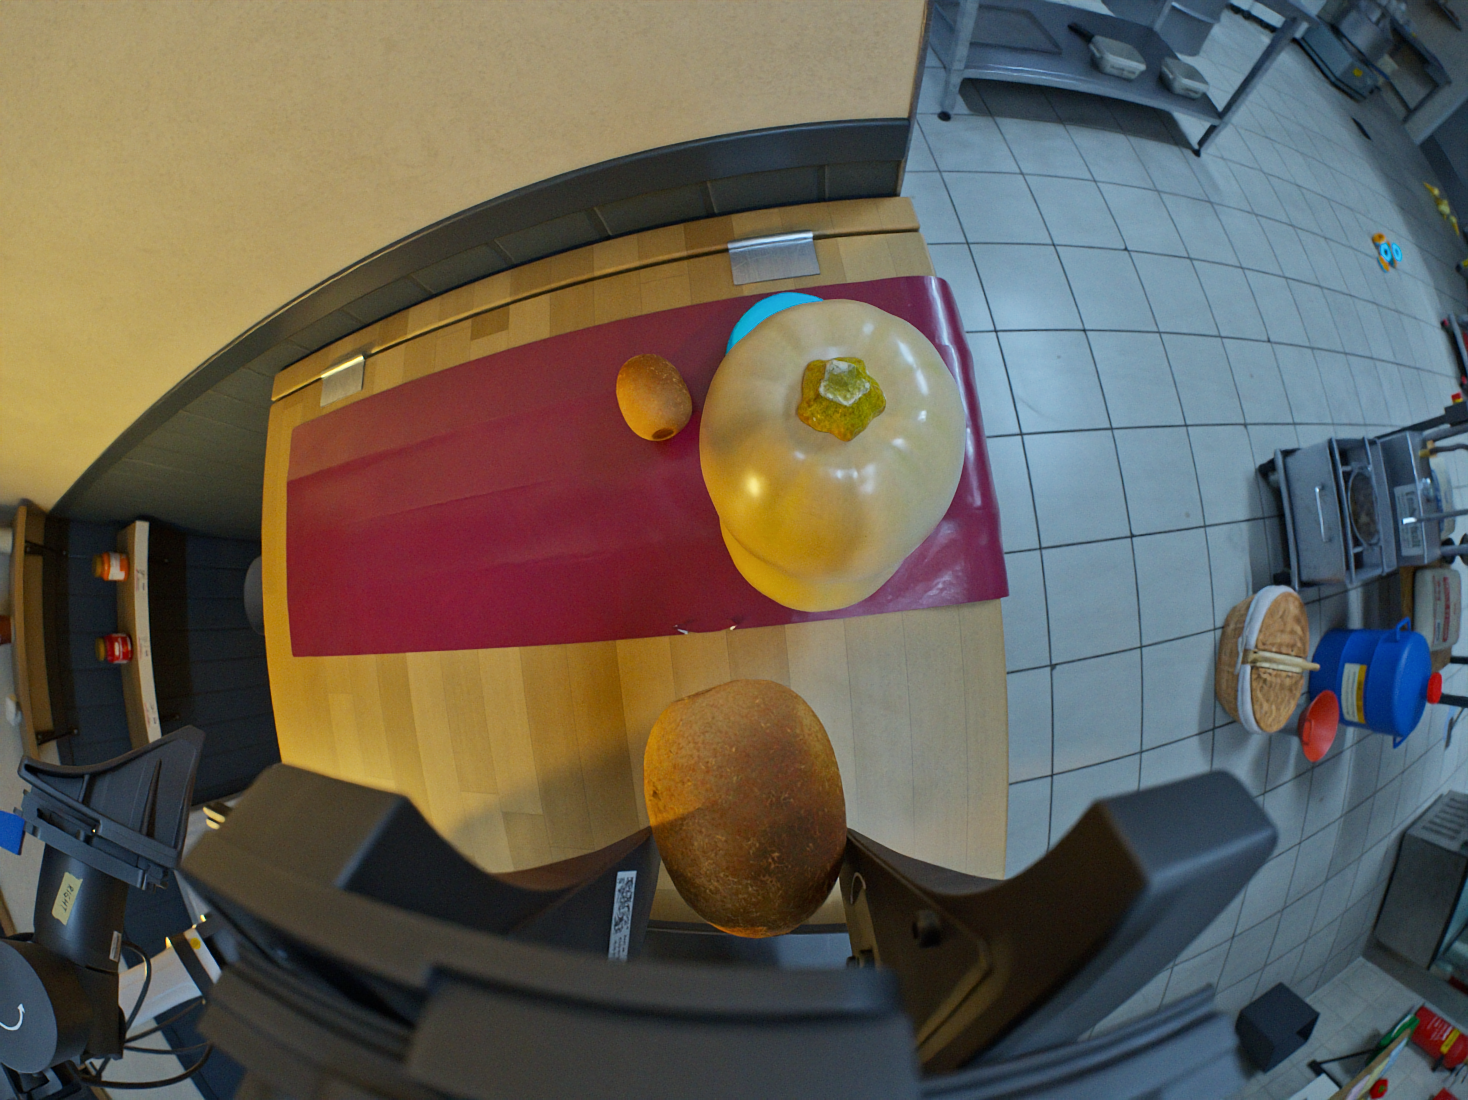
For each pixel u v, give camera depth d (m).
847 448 0.160
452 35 0.178
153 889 0.127
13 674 0.429
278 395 0.477
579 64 0.225
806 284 0.379
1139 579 1.123
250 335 0.389
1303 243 0.985
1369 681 0.689
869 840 0.112
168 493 0.745
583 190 0.340
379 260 0.359
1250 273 1.055
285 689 0.448
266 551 0.463
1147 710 1.095
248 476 0.799
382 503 0.431
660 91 0.258
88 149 0.095
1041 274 1.205
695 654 0.376
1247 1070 0.654
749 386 0.167
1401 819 0.734
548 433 0.405
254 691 1.276
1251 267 1.053
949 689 0.346
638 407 0.344
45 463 0.398
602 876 0.085
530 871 0.078
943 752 0.343
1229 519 1.071
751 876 0.101
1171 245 1.123
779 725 0.113
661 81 0.249
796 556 0.185
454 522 0.415
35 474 0.406
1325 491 0.755
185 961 0.213
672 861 0.110
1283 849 0.927
